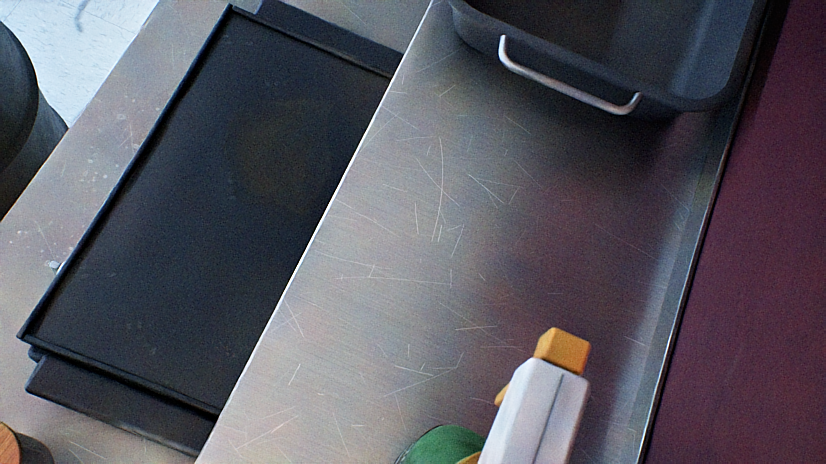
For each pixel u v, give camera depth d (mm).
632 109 523
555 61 550
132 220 915
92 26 2111
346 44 1052
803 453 324
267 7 1054
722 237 501
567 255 542
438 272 523
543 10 614
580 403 272
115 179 1002
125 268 893
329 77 1025
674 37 623
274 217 942
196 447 839
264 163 966
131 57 1069
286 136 984
